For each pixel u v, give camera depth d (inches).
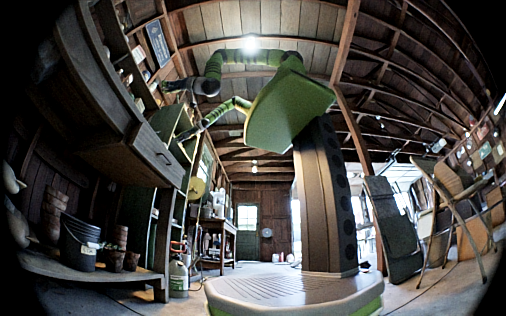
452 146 119.44
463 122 81.55
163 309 20.80
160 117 54.06
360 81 83.57
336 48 67.01
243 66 83.11
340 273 17.64
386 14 58.17
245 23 58.19
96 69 10.38
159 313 18.43
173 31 56.80
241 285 17.67
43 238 6.65
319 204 25.45
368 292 9.59
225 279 20.77
